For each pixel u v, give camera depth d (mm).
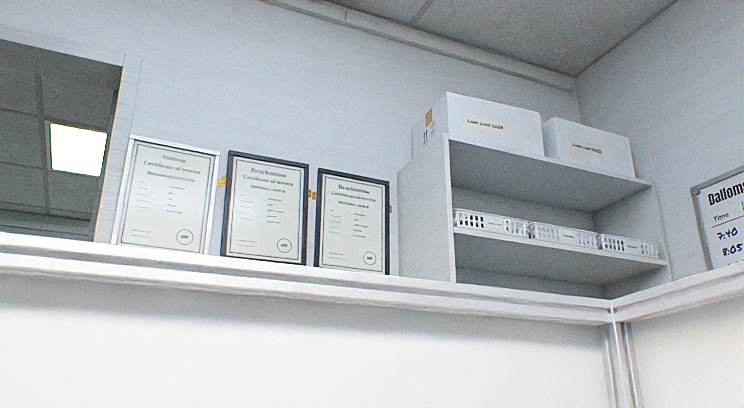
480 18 2224
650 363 1056
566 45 2383
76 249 743
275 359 844
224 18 1912
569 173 1998
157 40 1784
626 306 1082
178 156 1687
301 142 1887
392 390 904
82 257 751
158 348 783
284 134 1869
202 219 1658
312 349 872
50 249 731
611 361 1090
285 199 1789
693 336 988
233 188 1728
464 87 2280
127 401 748
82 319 756
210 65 1835
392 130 2061
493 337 1014
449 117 1837
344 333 901
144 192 1612
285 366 847
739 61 1900
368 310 931
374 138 2016
